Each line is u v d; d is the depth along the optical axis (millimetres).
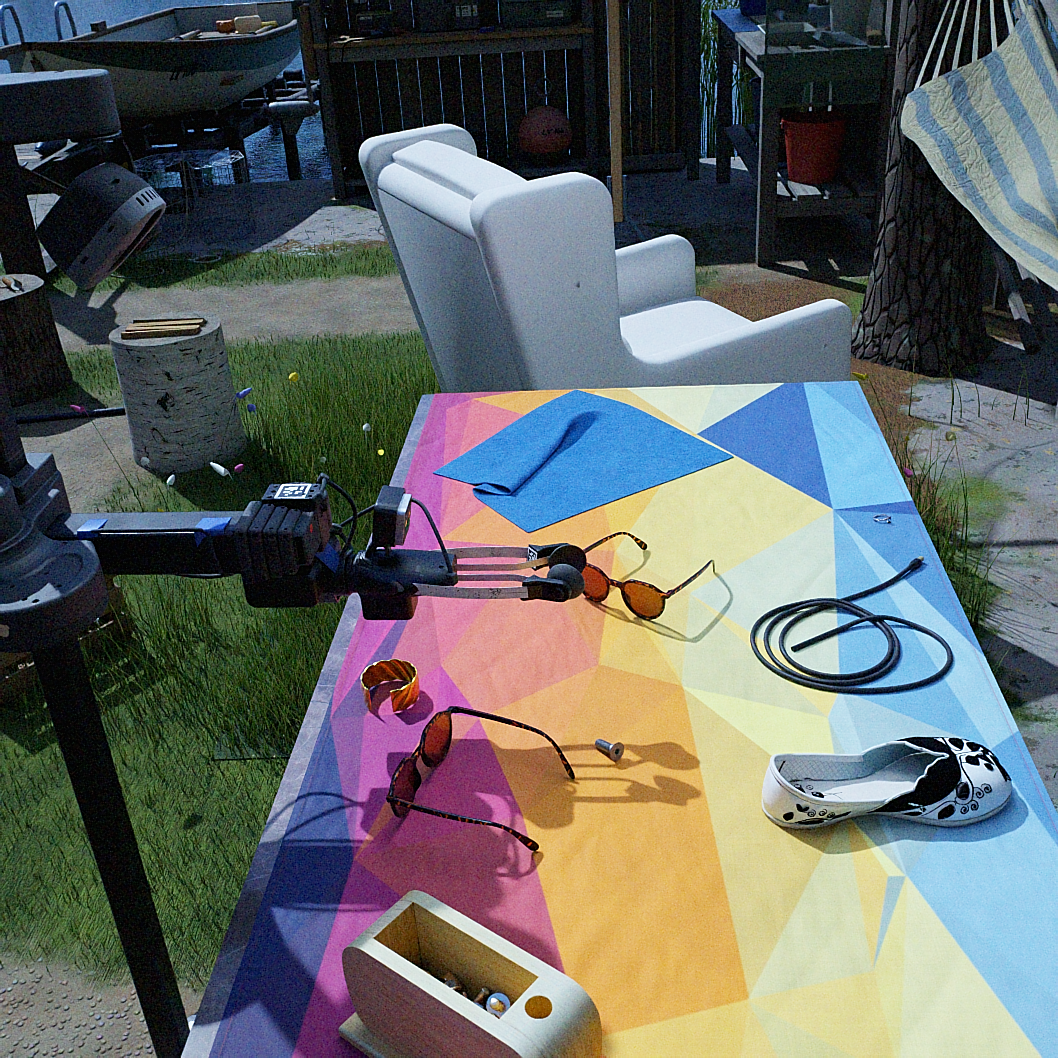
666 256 3116
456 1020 835
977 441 3517
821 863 1075
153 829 2244
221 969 1010
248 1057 931
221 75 6761
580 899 1054
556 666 1361
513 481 1747
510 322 2285
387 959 872
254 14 9140
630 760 1212
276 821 1165
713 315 2973
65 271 1116
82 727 1291
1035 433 3541
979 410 3654
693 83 6294
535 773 1203
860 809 1108
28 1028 1884
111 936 2040
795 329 2572
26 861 2211
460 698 1319
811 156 5062
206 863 2180
